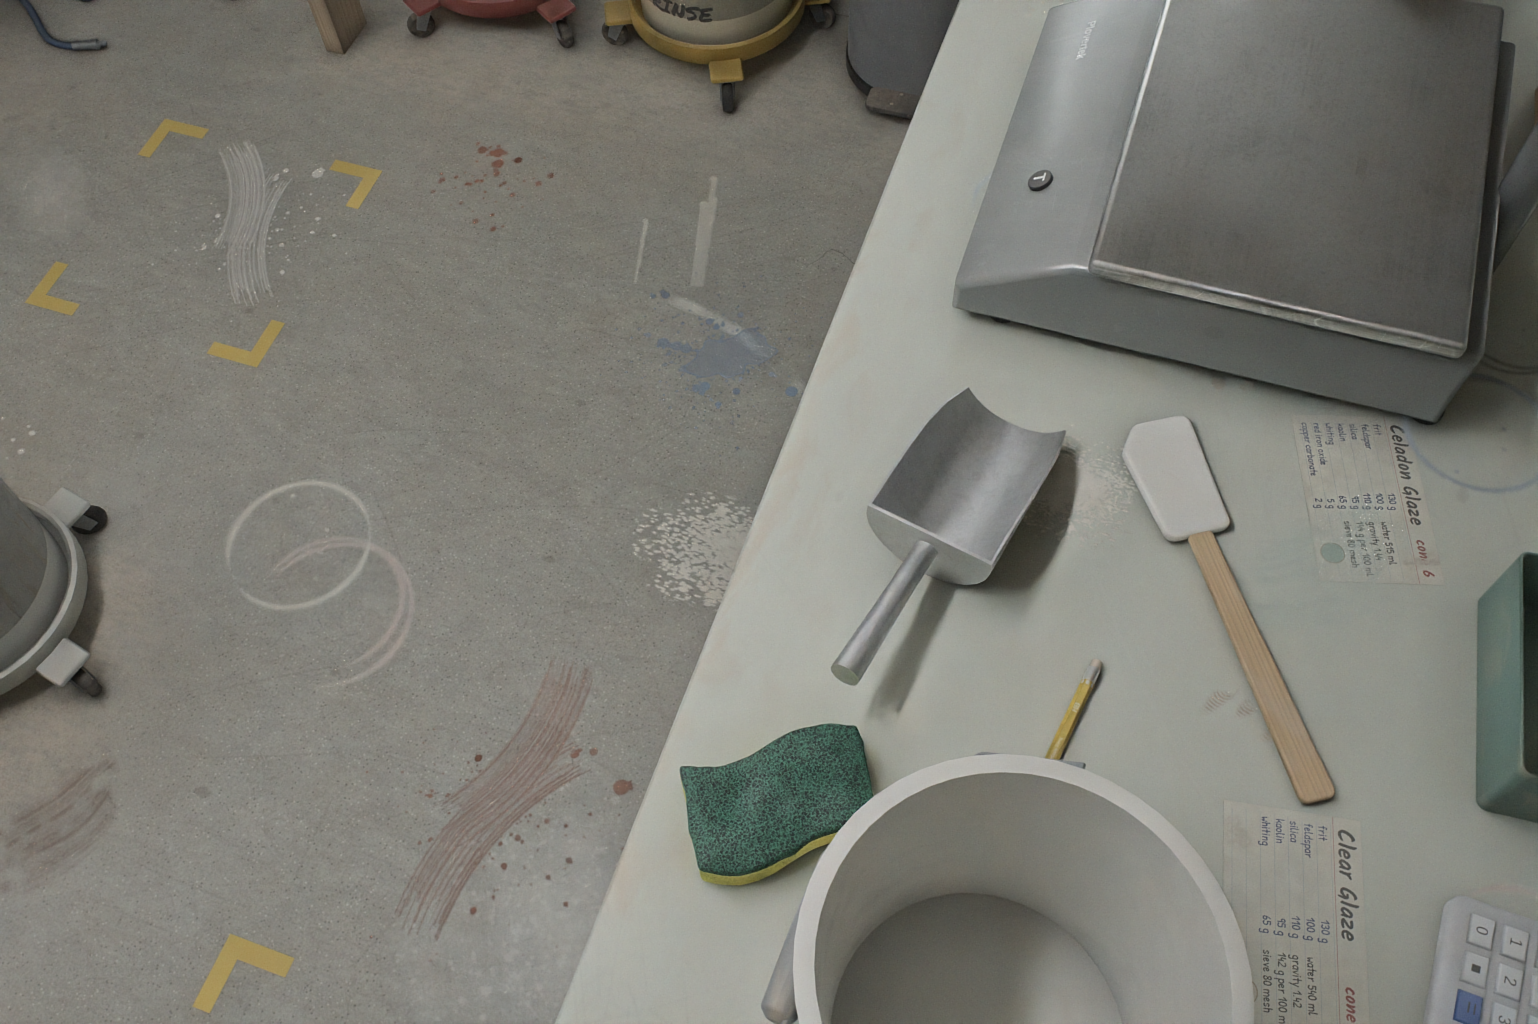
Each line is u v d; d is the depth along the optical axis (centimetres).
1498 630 81.6
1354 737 82.1
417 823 174.8
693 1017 75.7
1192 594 87.4
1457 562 87.7
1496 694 79.9
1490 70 95.1
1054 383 96.1
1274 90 95.1
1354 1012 74.3
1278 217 89.3
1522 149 89.1
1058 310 94.4
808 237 221.4
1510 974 73.4
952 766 63.1
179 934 169.0
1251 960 75.9
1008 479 91.8
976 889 77.0
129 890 172.1
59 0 260.0
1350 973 75.3
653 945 77.8
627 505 197.4
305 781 178.4
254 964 166.7
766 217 224.0
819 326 212.2
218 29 253.7
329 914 169.4
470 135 236.7
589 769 177.4
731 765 80.3
